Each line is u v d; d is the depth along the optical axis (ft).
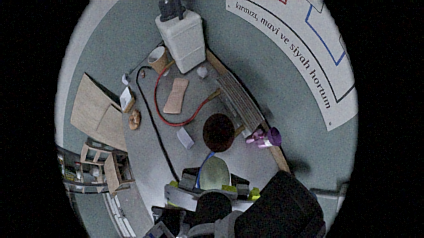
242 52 0.929
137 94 1.506
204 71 1.268
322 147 0.356
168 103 1.308
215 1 0.705
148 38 1.516
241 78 1.233
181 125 1.225
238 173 1.024
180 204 0.394
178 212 0.932
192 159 1.124
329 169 0.244
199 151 1.141
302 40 0.270
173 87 1.380
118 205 3.158
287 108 0.708
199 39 1.088
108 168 2.381
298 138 0.671
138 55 1.632
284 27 0.342
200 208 0.304
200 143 1.164
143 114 1.370
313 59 0.255
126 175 3.679
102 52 0.848
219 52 1.359
